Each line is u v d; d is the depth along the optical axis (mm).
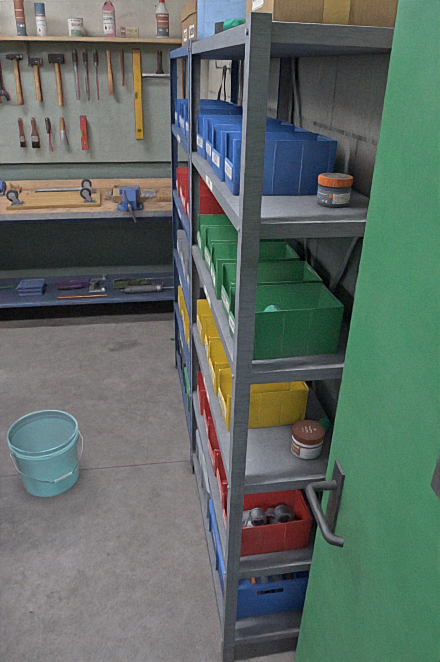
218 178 1364
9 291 3828
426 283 637
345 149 1353
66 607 1826
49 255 4098
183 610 1830
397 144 696
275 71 1958
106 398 2996
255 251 1003
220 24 1441
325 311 1162
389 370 751
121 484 2384
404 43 660
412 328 678
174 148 2705
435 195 607
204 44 1341
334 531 1021
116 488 2360
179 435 2712
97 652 1685
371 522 835
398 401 726
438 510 627
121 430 2737
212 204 2148
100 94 3581
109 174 3880
